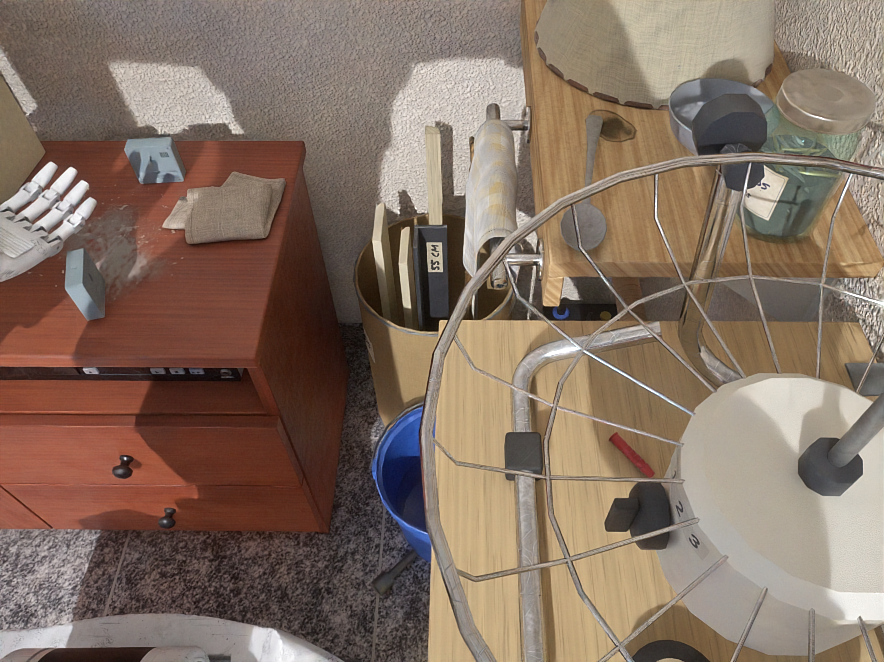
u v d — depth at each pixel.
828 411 0.314
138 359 0.772
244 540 1.256
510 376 0.558
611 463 0.510
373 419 1.406
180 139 1.095
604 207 0.618
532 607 0.430
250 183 0.938
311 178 1.154
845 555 0.275
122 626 0.861
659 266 0.582
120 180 0.950
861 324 0.612
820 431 0.308
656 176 0.368
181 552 1.244
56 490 1.077
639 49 0.677
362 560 1.232
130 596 1.198
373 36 0.953
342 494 1.308
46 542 1.257
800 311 0.703
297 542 1.253
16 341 0.784
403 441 1.156
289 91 1.023
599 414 0.535
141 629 0.859
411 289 1.136
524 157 1.114
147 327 0.794
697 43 0.666
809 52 0.707
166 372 0.928
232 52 0.975
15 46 0.972
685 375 0.557
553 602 0.451
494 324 0.590
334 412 1.306
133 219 0.903
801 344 0.574
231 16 0.933
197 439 0.938
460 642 0.436
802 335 0.580
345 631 1.160
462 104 1.037
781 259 0.578
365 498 1.303
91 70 1.000
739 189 0.386
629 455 0.506
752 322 0.589
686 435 0.315
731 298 0.911
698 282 0.368
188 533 1.265
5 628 1.168
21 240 0.706
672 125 0.645
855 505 0.287
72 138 1.096
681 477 0.304
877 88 0.590
